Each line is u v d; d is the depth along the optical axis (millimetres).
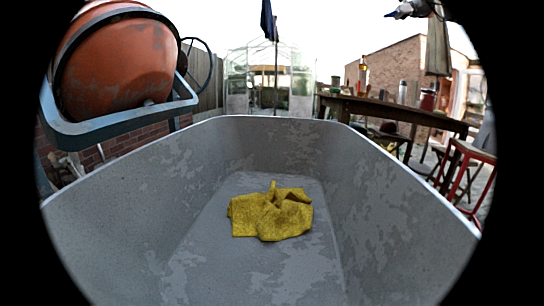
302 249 368
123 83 281
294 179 718
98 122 230
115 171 242
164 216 342
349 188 439
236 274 297
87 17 161
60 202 118
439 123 615
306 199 517
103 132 250
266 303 233
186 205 433
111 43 216
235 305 225
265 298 243
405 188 227
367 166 386
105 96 264
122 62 257
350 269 269
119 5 211
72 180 573
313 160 739
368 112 696
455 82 2118
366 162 397
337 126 687
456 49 1680
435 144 2695
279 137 761
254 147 779
